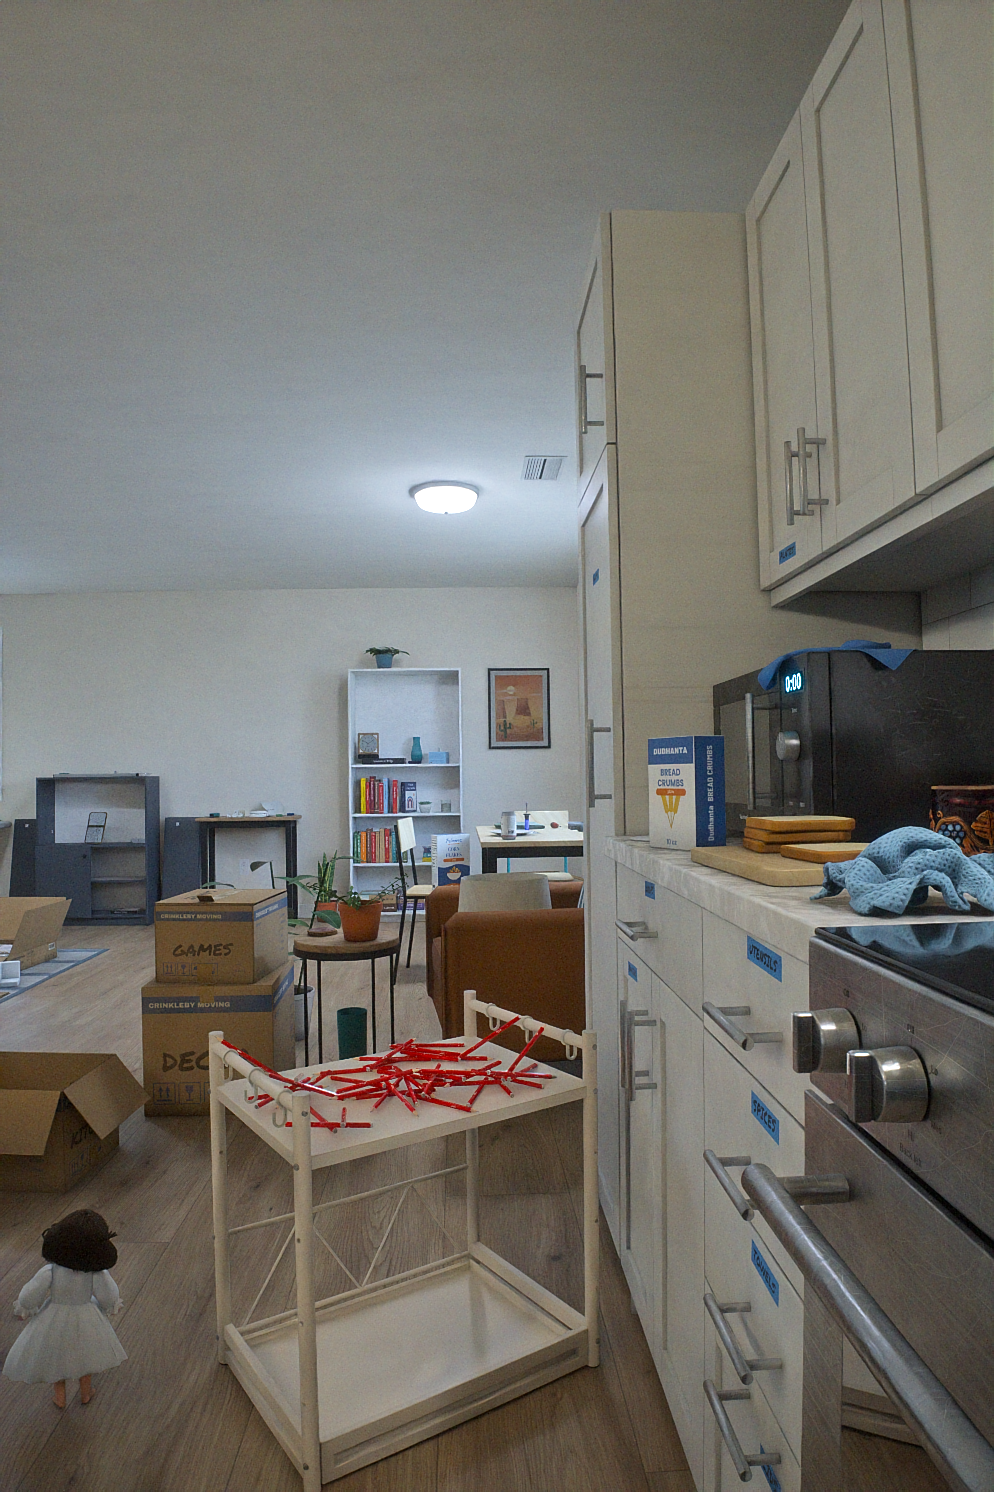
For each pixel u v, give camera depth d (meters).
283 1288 1.811
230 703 6.834
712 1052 1.067
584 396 1.782
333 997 4.313
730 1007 0.926
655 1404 1.445
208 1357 1.579
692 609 1.748
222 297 2.647
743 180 2.134
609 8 1.619
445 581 6.699
